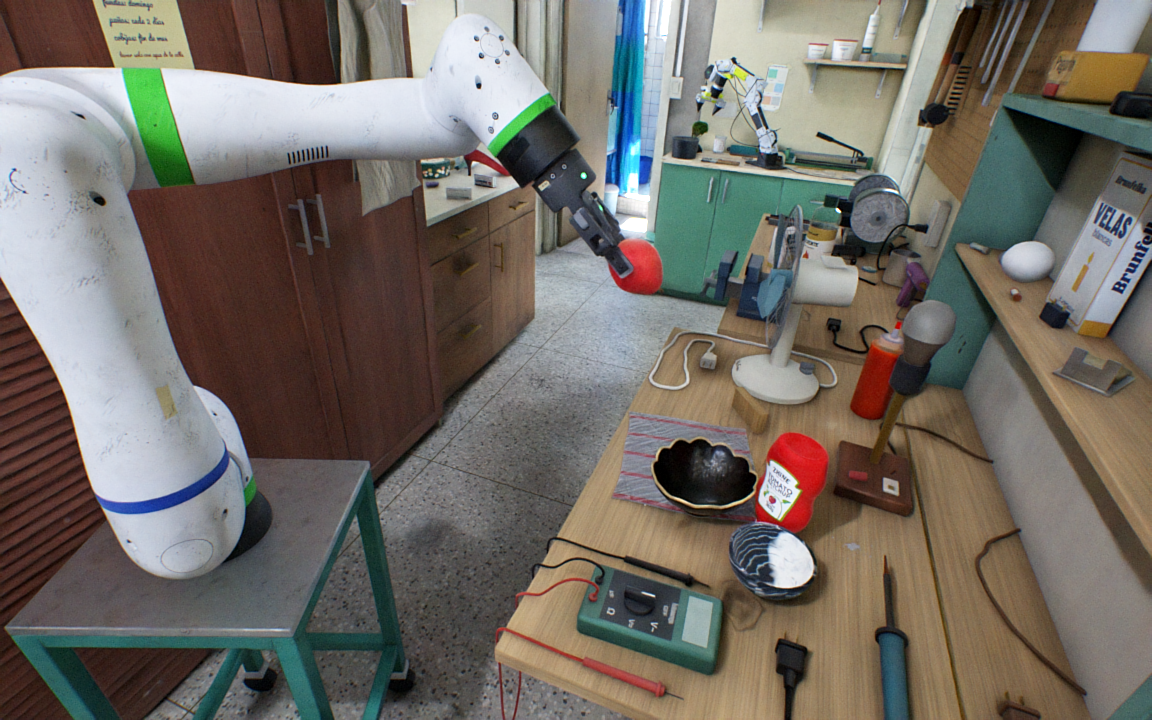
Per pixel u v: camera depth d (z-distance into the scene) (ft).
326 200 4.856
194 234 3.836
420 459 7.065
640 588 2.038
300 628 2.567
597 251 2.292
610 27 13.484
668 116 11.739
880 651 1.931
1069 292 2.332
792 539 2.246
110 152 1.599
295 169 4.455
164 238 3.656
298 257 4.679
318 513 3.062
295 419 5.090
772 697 1.838
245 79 2.111
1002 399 3.006
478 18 2.096
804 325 4.320
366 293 5.605
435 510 6.332
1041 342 2.135
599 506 2.547
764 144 10.077
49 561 3.431
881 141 10.374
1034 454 2.558
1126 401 1.789
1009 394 2.940
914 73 8.513
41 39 2.866
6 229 1.437
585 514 2.500
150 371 1.781
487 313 8.404
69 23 2.957
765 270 5.337
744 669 1.915
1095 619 1.921
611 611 1.972
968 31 5.003
